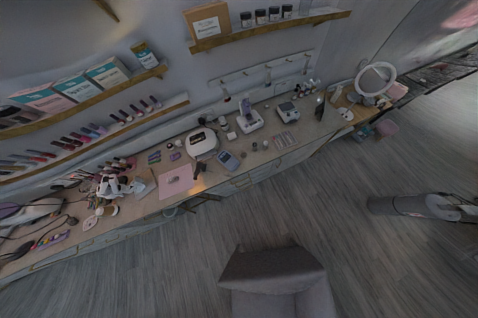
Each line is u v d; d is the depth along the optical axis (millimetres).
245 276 628
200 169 670
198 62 539
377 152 1522
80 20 294
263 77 760
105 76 373
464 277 911
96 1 258
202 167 730
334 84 1083
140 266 1229
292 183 1486
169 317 1003
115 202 687
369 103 936
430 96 1864
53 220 682
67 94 360
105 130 557
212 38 395
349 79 1100
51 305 1140
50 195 776
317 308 521
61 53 325
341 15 445
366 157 1512
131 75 430
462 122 1562
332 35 677
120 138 689
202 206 1479
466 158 1328
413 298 878
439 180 1249
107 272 1218
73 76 345
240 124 786
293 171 1551
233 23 458
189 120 761
